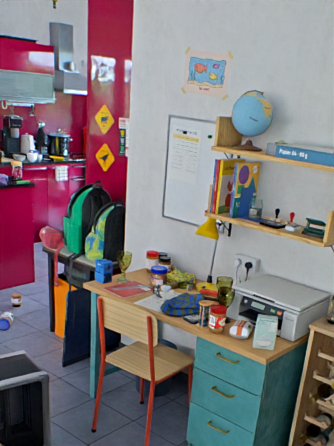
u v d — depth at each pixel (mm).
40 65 5672
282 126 2669
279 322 2609
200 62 2862
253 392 2476
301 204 2716
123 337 3855
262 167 2798
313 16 2434
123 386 3459
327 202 2627
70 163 6082
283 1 2501
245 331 2483
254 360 2423
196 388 2700
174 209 3228
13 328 4082
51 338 3988
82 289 3438
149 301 2833
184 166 3096
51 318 4038
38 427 2779
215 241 3000
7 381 2480
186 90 2964
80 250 3692
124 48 3441
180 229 3256
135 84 3178
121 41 3441
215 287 3075
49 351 3799
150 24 2999
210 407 2674
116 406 3239
